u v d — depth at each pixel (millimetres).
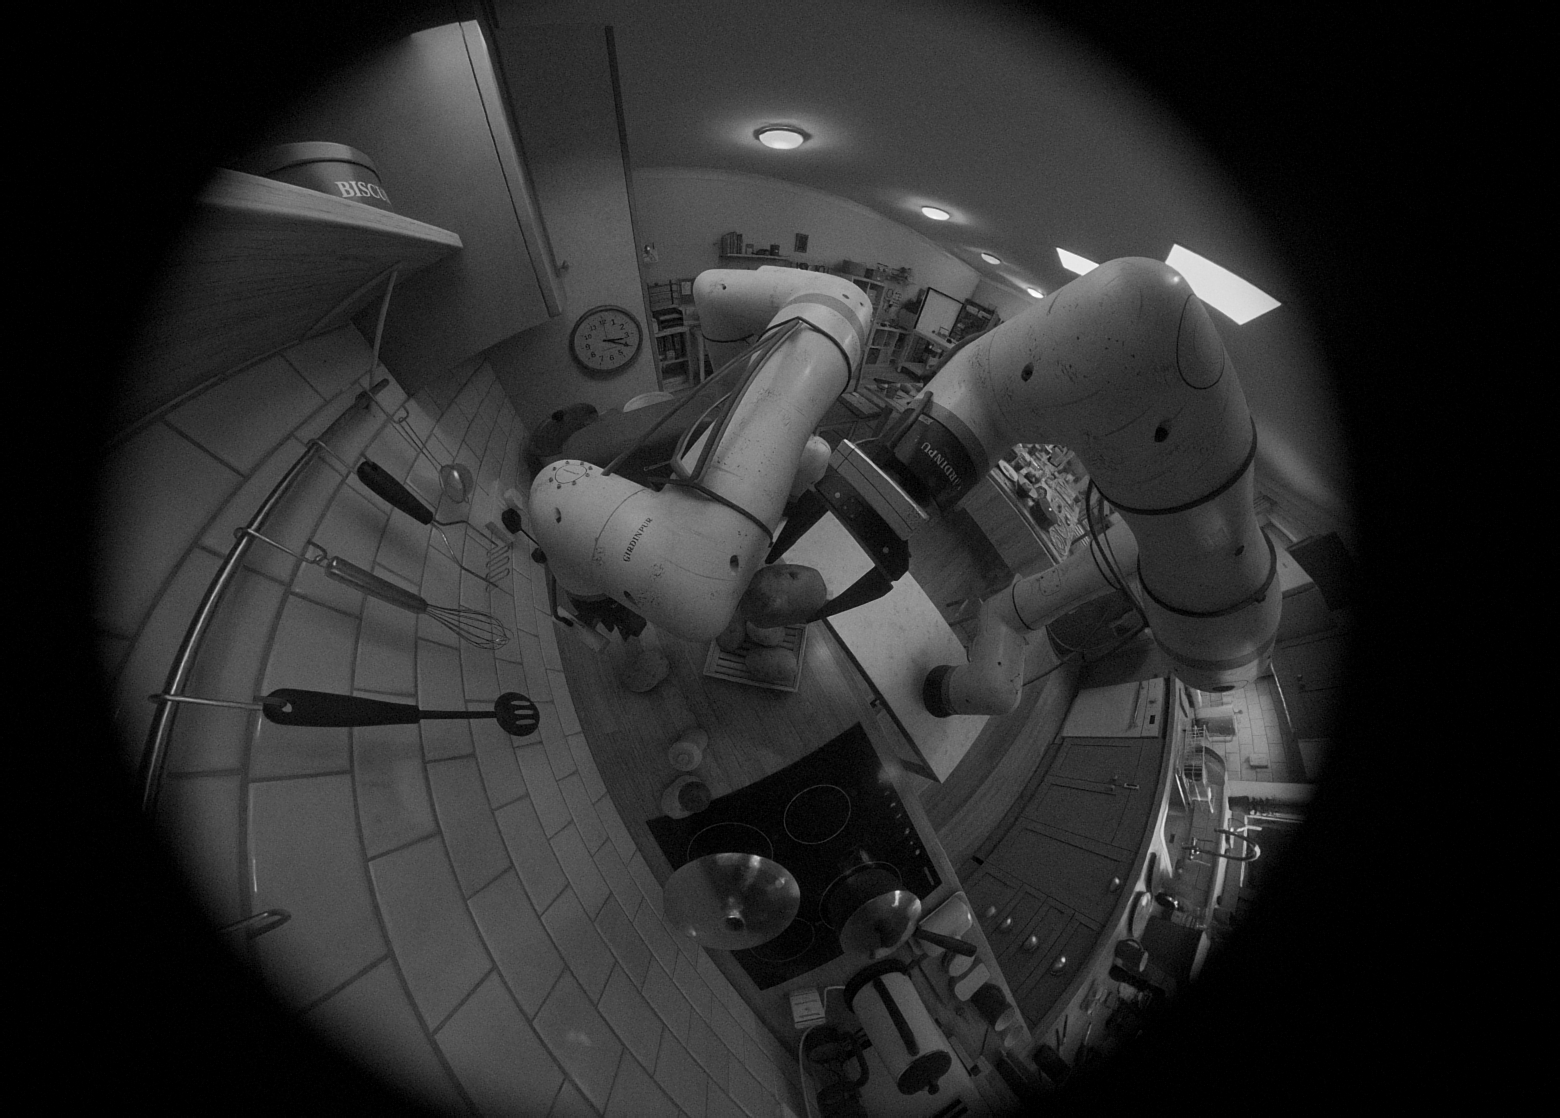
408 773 93
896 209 1096
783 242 1714
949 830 728
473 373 424
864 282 2117
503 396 603
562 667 521
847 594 244
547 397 730
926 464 167
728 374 450
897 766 401
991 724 1027
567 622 306
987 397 119
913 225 1359
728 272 263
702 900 184
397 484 155
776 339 182
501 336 247
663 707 494
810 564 721
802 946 177
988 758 914
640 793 395
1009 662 329
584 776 359
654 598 178
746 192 1144
